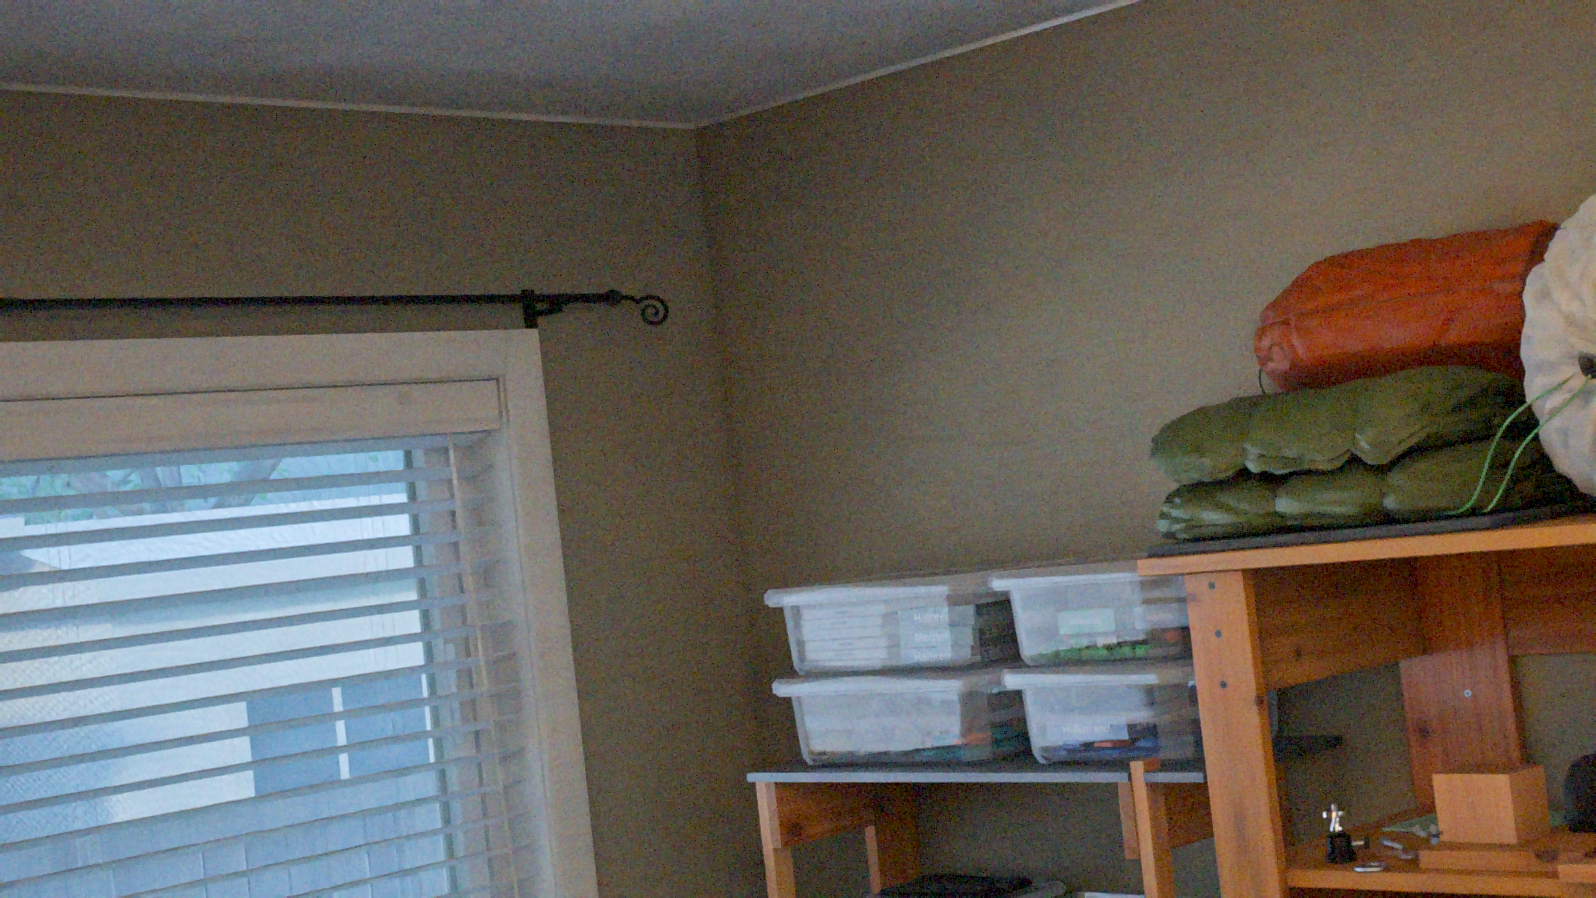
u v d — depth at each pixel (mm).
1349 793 2828
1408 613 2700
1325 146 2800
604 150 3427
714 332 3549
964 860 3265
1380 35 2741
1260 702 2424
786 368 3453
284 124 3040
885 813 3232
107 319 2833
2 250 2747
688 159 3546
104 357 2807
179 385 2882
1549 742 2643
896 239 3287
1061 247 3085
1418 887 2324
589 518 3338
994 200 3159
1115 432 3040
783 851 3113
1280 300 2662
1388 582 2676
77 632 2782
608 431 3380
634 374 3426
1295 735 2876
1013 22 3058
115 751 2811
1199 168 2926
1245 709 2431
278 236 3016
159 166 2904
